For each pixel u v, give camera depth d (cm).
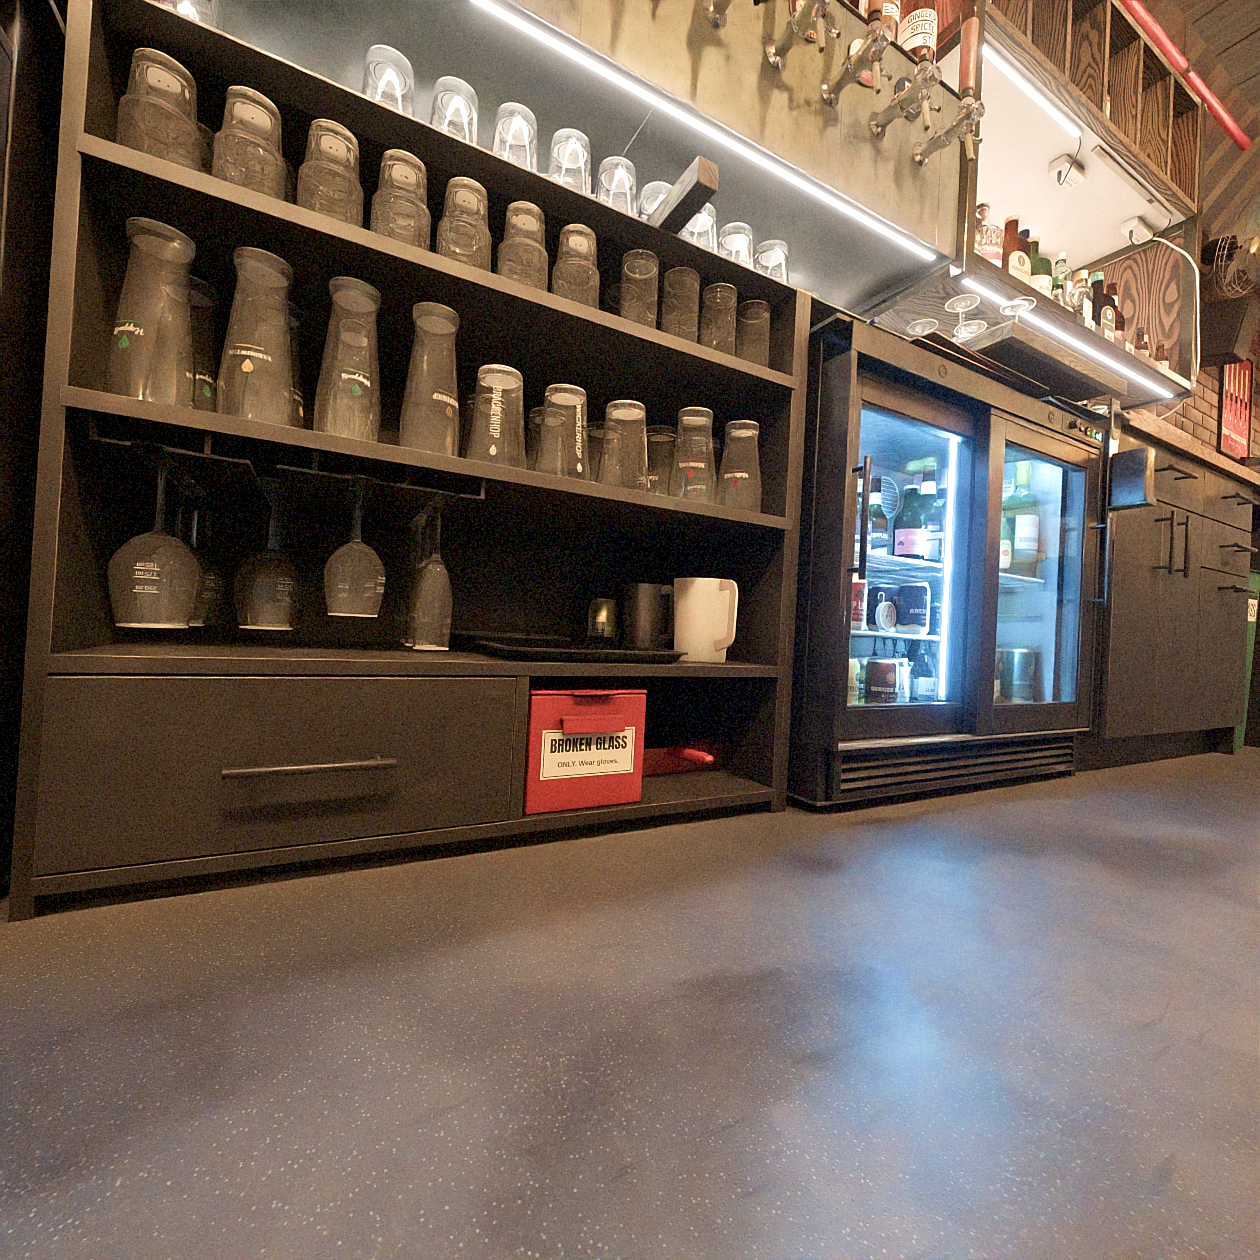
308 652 75.4
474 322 83.7
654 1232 29.8
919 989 51.9
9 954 50.0
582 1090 38.7
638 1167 33.4
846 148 110.0
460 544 121.0
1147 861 87.0
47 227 58.9
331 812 66.6
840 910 66.2
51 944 51.8
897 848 86.9
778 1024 46.3
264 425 62.8
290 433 63.9
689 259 95.0
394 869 70.7
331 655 72.4
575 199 82.9
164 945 52.5
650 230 88.6
